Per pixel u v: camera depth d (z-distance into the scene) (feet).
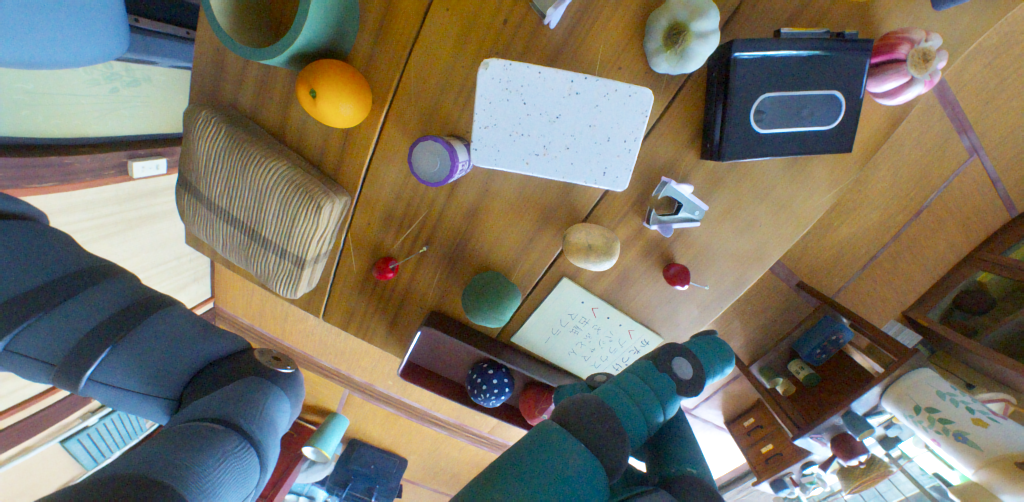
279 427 0.510
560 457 0.173
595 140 0.479
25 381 1.957
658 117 0.672
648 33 0.538
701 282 0.851
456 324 0.937
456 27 0.597
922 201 2.752
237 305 4.042
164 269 2.972
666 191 0.662
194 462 0.293
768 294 3.448
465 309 0.810
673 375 0.237
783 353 3.262
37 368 0.351
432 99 0.667
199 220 0.715
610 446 0.188
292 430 4.972
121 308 0.437
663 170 0.712
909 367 2.016
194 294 3.623
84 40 0.468
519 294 0.832
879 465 3.036
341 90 0.540
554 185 0.746
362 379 4.586
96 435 2.644
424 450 5.480
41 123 1.513
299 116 0.693
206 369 0.526
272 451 0.434
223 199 0.671
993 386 2.801
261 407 0.470
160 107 2.218
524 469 0.168
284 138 0.720
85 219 1.930
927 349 3.172
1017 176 2.507
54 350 0.358
